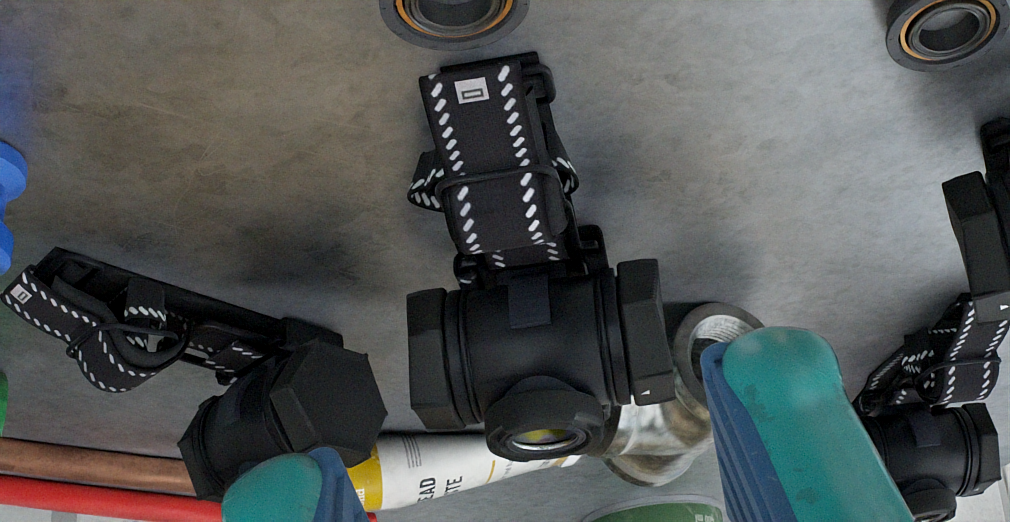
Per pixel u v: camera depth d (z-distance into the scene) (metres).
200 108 0.294
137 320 0.368
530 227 0.298
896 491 0.094
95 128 0.298
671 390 0.347
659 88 0.301
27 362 0.429
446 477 0.508
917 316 0.448
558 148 0.305
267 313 0.404
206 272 0.374
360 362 0.396
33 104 0.285
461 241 0.301
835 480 0.095
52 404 0.469
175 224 0.345
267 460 0.118
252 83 0.287
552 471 0.589
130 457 0.523
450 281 0.391
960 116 0.320
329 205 0.342
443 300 0.355
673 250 0.382
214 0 0.258
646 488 0.630
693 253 0.385
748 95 0.306
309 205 0.341
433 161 0.308
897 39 0.274
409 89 0.294
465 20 0.263
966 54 0.282
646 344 0.334
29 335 0.408
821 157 0.336
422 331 0.342
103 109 0.290
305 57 0.279
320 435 0.371
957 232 0.315
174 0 0.256
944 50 0.279
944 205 0.367
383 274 0.383
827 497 0.094
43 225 0.339
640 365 0.334
